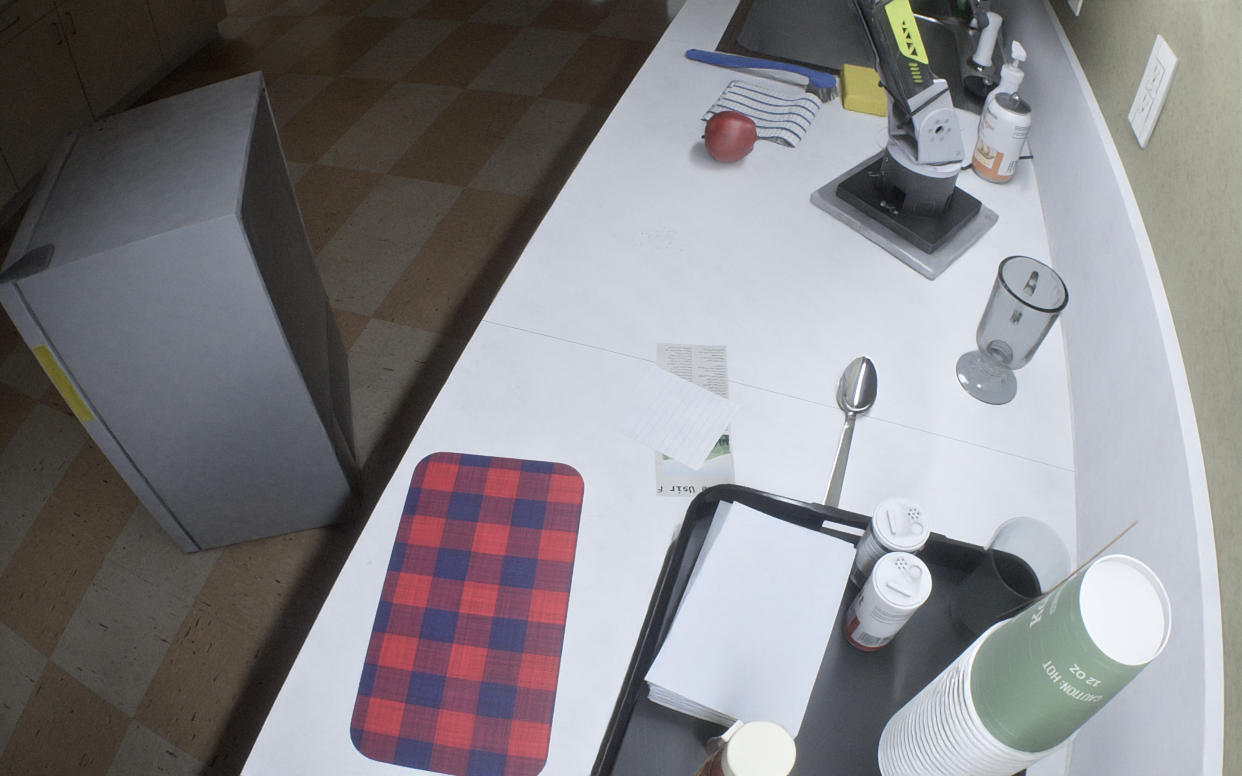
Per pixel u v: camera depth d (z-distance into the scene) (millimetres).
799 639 527
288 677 551
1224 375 445
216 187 1049
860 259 855
